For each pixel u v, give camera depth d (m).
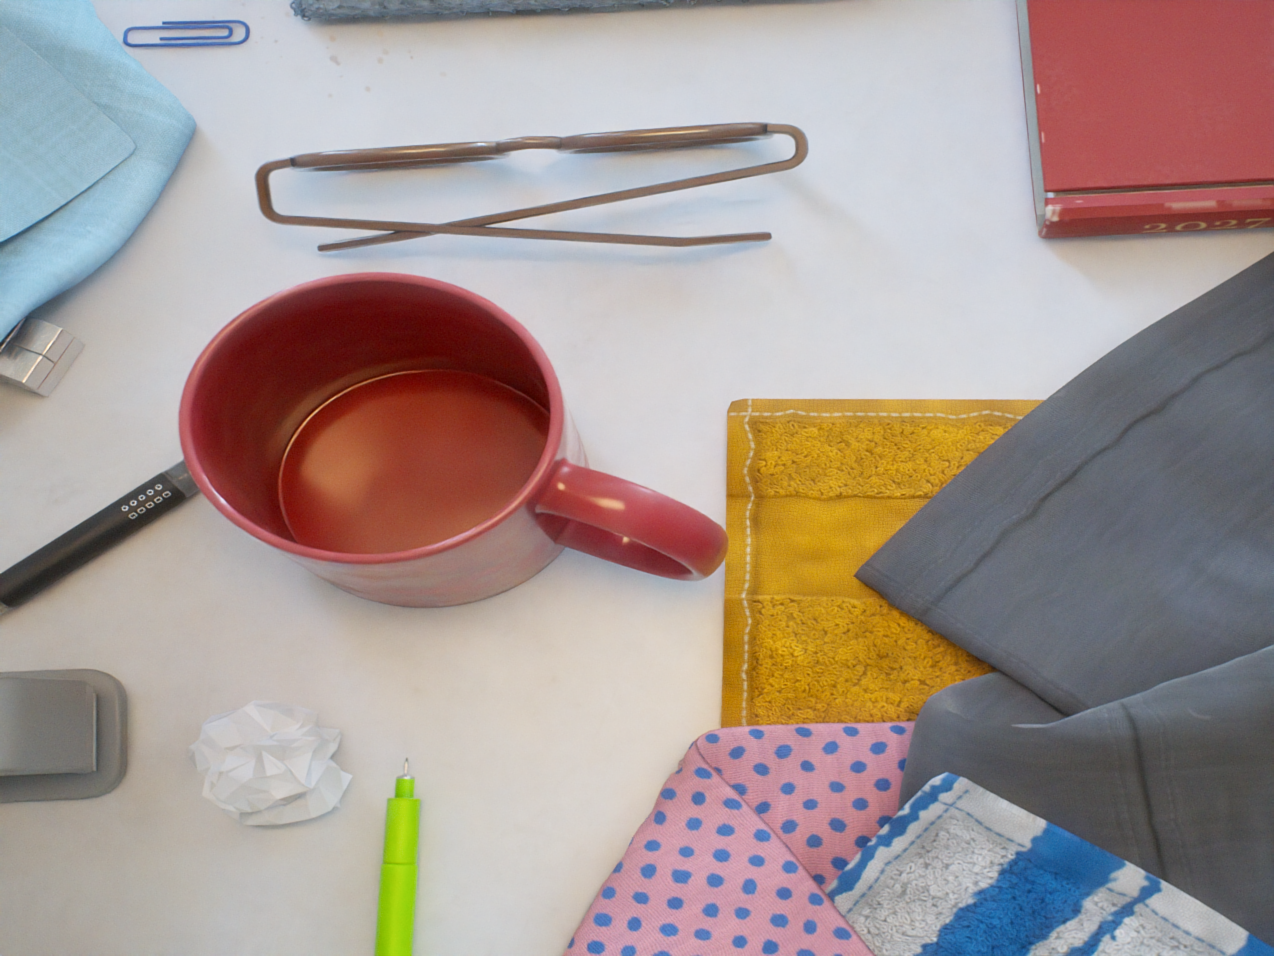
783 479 0.569
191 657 0.569
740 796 0.540
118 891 0.556
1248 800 0.515
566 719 0.561
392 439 0.576
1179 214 0.566
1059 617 0.548
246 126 0.601
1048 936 0.517
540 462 0.477
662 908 0.538
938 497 0.562
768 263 0.586
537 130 0.597
